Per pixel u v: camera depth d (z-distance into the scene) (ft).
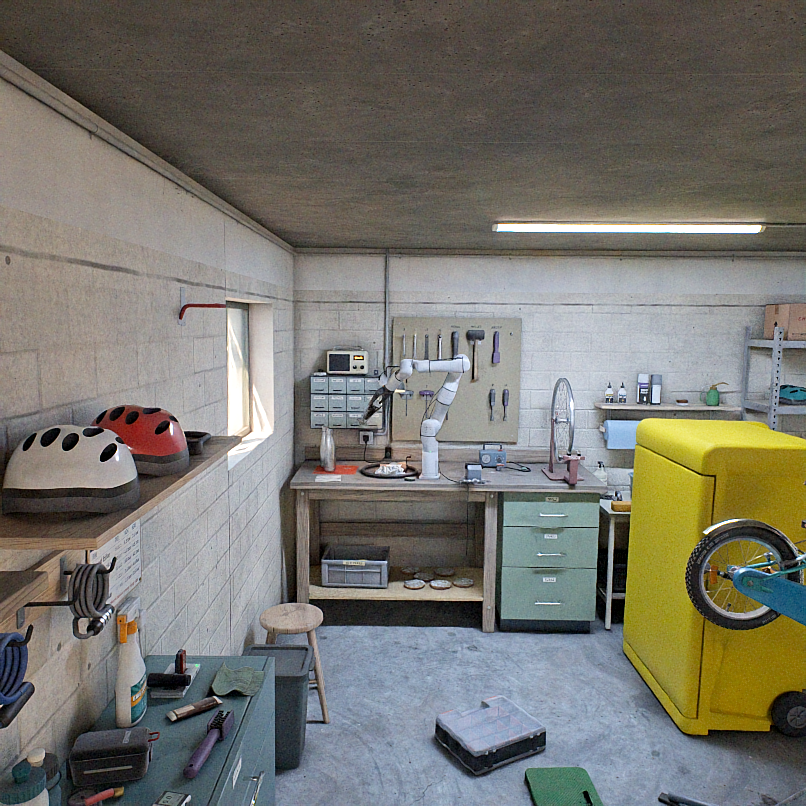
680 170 6.990
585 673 12.084
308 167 7.000
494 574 13.452
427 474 13.435
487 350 14.835
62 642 4.872
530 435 15.134
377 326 14.899
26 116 4.340
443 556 15.452
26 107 4.340
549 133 5.657
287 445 14.213
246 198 8.838
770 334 14.438
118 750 4.677
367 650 12.811
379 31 3.710
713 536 8.188
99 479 3.654
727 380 14.966
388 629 13.687
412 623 13.969
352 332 14.918
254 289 10.908
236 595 9.971
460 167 6.921
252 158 6.646
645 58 4.059
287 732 9.344
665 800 8.866
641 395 14.631
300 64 4.199
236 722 5.406
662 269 14.718
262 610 11.867
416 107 5.005
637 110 5.039
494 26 3.635
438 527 15.204
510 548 13.325
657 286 14.758
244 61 4.165
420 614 14.400
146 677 6.070
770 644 10.287
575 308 14.822
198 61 4.178
